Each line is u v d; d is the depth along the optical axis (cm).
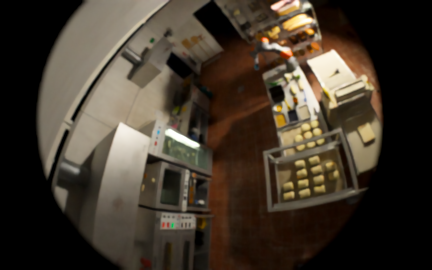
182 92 444.9
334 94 144.7
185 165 275.6
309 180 101.2
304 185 99.5
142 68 294.0
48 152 47.5
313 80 279.2
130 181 138.2
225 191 299.8
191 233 207.3
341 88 138.0
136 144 160.1
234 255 210.0
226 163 334.3
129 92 315.0
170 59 899.2
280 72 243.4
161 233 172.7
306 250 145.1
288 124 193.5
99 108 244.9
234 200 276.4
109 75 279.7
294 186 107.4
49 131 39.3
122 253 94.0
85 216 119.0
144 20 148.5
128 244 104.2
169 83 439.0
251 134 328.5
